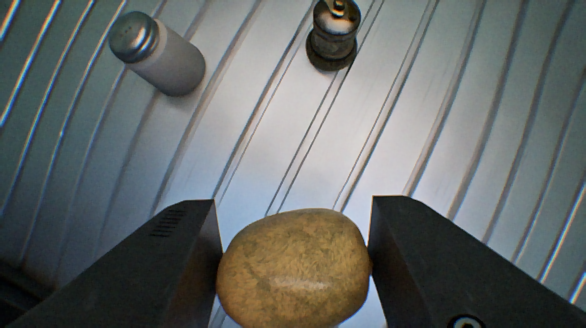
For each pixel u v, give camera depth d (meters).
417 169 0.298
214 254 0.091
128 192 0.295
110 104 0.304
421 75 0.286
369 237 0.100
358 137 0.288
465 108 0.285
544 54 0.281
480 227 0.284
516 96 0.283
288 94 0.290
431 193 0.286
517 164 0.288
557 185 0.281
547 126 0.281
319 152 0.289
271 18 0.291
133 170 0.295
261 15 0.291
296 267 0.075
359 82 0.288
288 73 0.290
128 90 0.295
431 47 0.286
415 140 0.287
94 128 0.297
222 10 0.293
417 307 0.056
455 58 0.285
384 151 0.288
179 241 0.073
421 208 0.088
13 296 0.268
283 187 0.302
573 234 0.280
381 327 0.287
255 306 0.074
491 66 0.284
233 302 0.076
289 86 0.290
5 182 0.301
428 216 0.083
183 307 0.060
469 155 0.285
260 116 0.303
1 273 0.286
